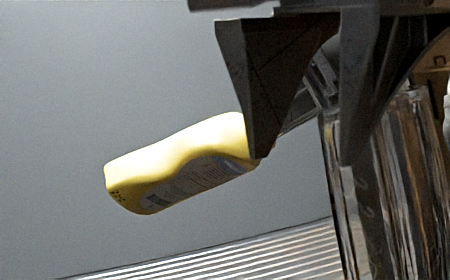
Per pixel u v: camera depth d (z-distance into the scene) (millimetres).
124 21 1309
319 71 761
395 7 389
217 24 452
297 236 1217
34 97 1278
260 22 450
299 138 1319
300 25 475
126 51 1304
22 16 1291
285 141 1316
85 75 1291
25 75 1280
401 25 425
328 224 1251
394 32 395
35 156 1266
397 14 391
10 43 1284
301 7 409
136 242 1268
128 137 1287
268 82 447
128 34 1307
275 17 460
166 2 1321
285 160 1312
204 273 1108
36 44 1288
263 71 445
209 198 1290
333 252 1064
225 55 447
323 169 1318
